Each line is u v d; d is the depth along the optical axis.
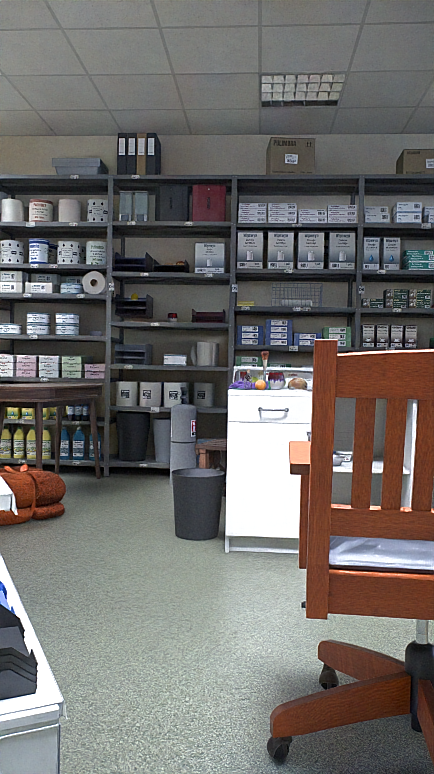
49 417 5.557
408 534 1.298
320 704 1.470
